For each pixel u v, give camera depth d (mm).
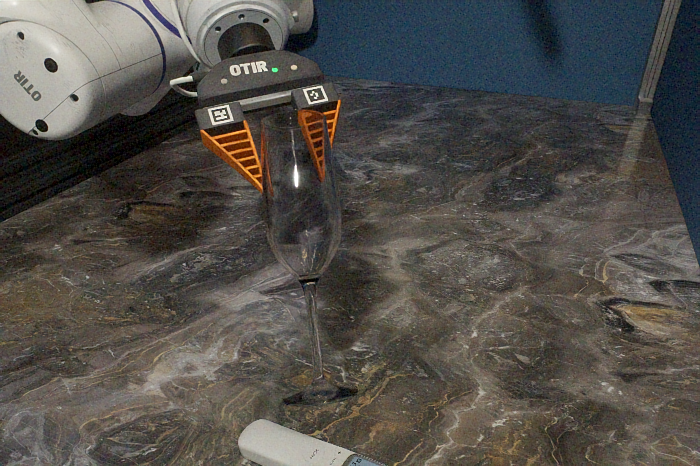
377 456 522
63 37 421
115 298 742
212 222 934
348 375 616
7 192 944
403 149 1245
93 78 436
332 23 1767
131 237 888
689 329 689
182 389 597
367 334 678
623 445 534
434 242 877
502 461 518
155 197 1019
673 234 903
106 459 518
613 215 962
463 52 1658
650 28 1450
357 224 930
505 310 722
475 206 991
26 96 436
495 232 907
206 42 486
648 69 1463
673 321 703
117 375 615
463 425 555
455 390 597
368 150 1238
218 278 785
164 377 612
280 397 587
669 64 1360
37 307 724
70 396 587
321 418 562
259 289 762
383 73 1784
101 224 926
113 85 463
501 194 1036
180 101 1506
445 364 632
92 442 535
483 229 916
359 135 1327
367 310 721
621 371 623
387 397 588
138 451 526
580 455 524
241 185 1068
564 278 789
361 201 1008
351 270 805
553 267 814
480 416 565
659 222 940
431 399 585
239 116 450
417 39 1691
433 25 1653
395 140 1297
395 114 1478
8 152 2540
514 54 1607
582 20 1500
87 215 955
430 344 663
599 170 1141
